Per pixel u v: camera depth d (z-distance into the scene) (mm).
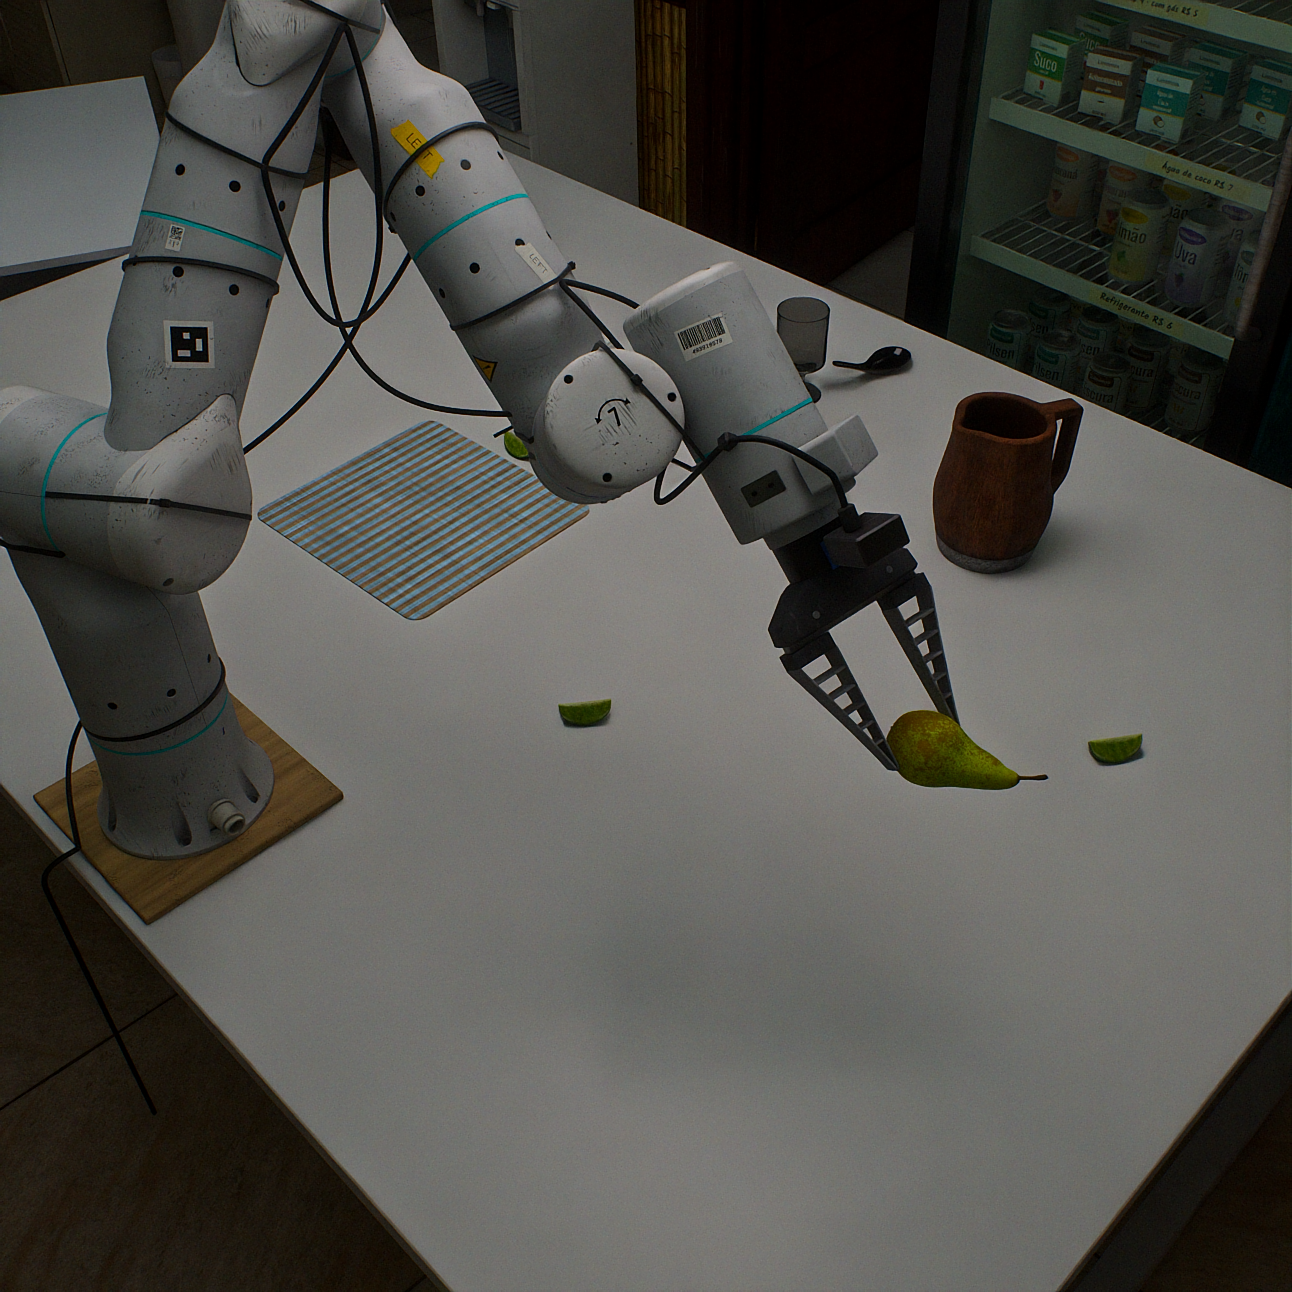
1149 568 1584
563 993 1175
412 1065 1126
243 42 991
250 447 1156
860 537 972
